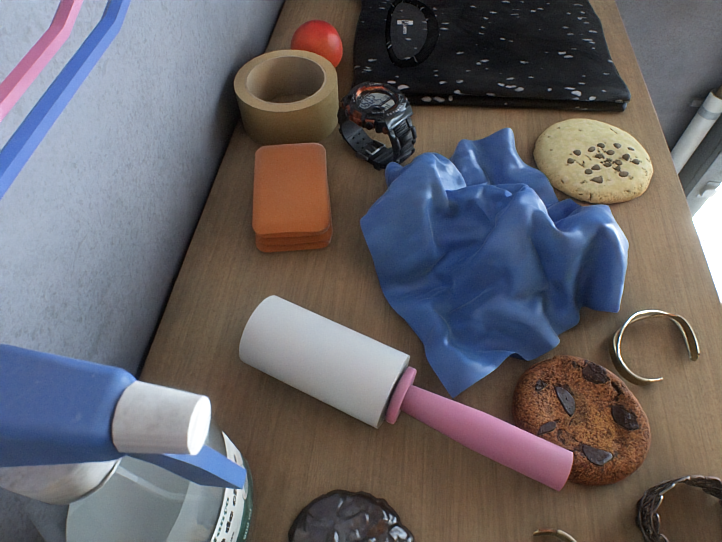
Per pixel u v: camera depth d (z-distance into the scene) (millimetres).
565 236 331
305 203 404
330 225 414
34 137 152
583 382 330
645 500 292
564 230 346
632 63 556
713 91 1205
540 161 457
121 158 314
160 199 371
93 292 298
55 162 254
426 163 371
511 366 352
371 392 295
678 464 312
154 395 106
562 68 526
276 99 527
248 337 319
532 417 314
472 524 295
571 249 333
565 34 558
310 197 408
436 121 503
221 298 388
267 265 405
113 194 309
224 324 375
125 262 331
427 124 500
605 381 328
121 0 190
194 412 105
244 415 335
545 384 328
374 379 296
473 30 561
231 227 428
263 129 467
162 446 104
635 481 307
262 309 324
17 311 237
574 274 345
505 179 437
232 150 483
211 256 411
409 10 588
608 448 305
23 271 238
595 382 329
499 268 344
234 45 493
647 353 356
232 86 499
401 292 384
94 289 298
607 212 359
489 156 451
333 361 303
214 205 443
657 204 436
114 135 304
